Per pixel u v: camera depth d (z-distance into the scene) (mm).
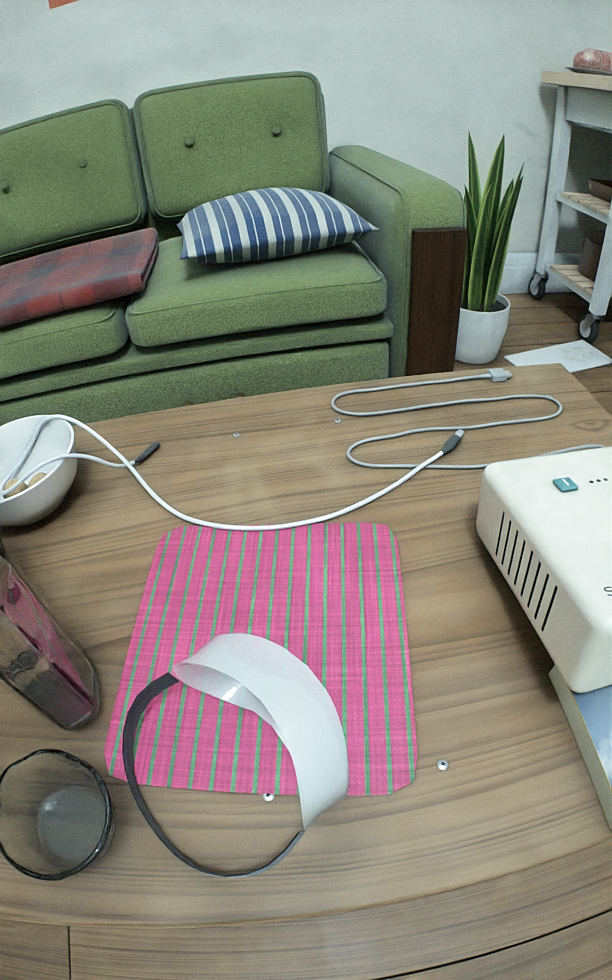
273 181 1252
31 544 486
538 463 389
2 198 1154
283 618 406
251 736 337
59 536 492
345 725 339
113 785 315
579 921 498
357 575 432
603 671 277
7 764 324
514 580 366
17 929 515
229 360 1025
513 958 472
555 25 1107
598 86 991
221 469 546
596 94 1078
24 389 972
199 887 265
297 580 433
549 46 1167
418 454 541
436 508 483
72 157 1120
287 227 901
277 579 435
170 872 272
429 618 398
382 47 1183
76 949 504
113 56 1099
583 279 1515
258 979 485
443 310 963
